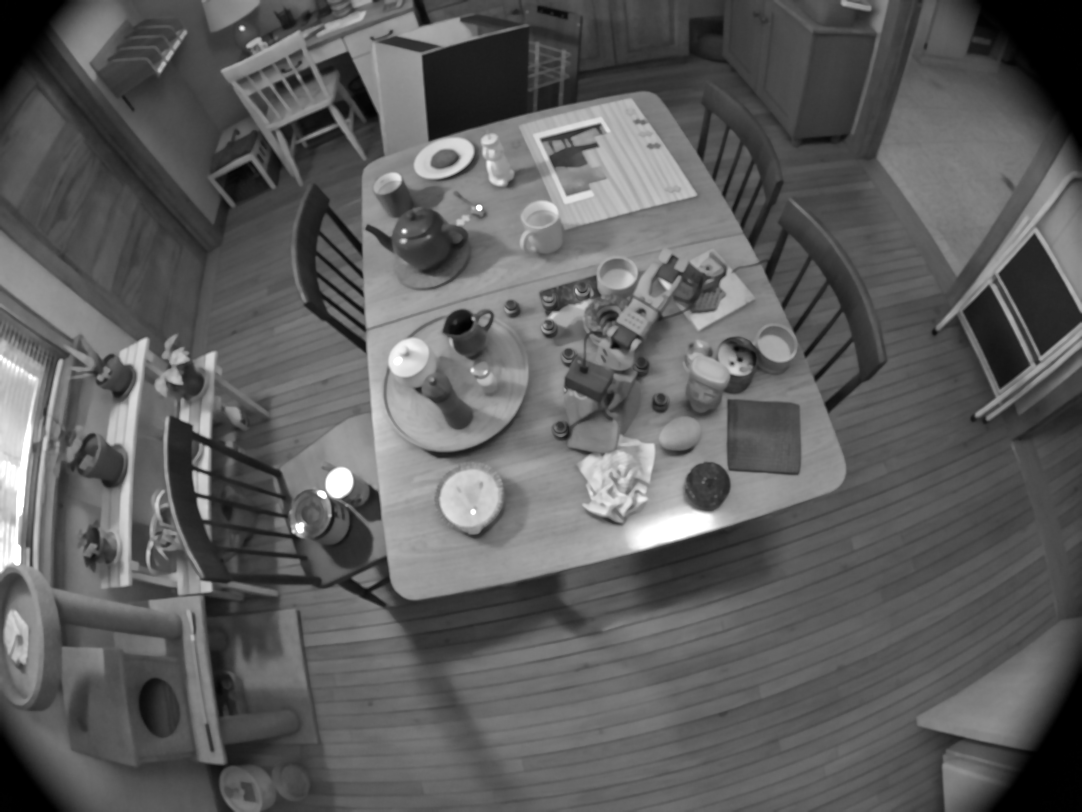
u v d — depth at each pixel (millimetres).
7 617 785
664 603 1568
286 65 2022
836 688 1344
